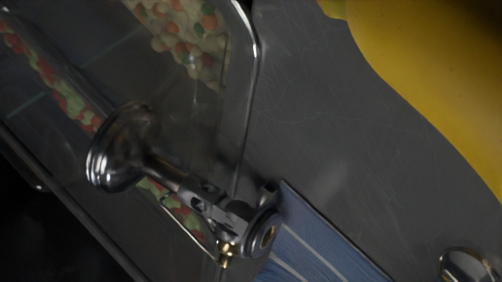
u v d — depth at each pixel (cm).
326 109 36.1
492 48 23.4
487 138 23.7
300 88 36.7
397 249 38.3
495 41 23.5
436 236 35.5
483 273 34.5
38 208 80.9
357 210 38.9
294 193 42.0
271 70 37.5
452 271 36.1
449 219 34.1
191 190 43.6
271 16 35.2
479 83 23.5
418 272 38.1
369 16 25.6
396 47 24.8
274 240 43.7
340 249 41.8
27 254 79.7
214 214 43.3
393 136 33.7
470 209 32.8
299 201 42.1
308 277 46.2
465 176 31.9
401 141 33.5
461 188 32.5
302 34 34.3
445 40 23.9
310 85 36.0
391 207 36.7
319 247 43.3
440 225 34.8
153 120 45.2
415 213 35.6
